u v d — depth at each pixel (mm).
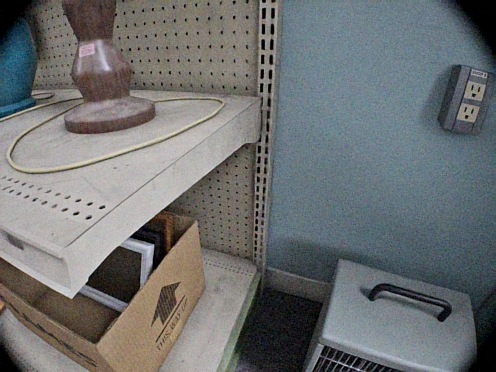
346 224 638
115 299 600
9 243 165
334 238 673
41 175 215
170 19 468
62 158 246
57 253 136
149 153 253
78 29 273
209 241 774
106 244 172
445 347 329
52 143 284
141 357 420
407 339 348
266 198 602
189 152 260
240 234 712
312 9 426
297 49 471
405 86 439
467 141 444
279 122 560
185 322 581
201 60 545
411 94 442
